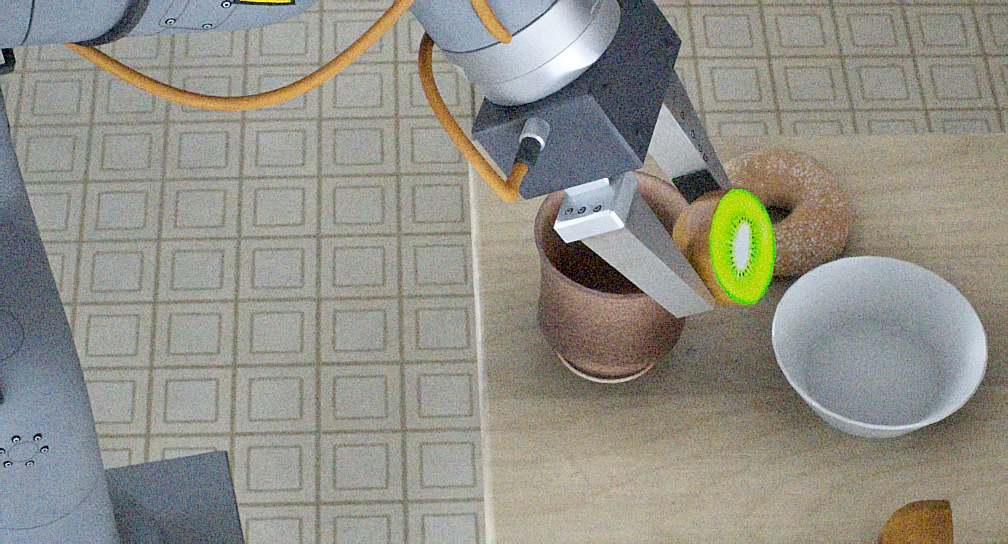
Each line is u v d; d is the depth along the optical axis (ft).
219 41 7.931
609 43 3.290
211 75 7.829
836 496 3.941
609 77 3.283
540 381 4.075
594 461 3.972
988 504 3.938
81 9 2.924
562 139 3.303
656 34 3.423
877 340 4.139
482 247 4.262
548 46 3.227
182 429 6.913
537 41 3.219
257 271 7.302
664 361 4.111
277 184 7.532
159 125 7.679
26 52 7.875
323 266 7.323
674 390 4.072
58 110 7.709
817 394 4.060
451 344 7.147
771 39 8.020
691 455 3.986
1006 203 4.371
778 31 8.046
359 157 7.616
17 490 3.643
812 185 4.281
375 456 6.876
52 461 3.620
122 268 7.292
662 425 4.024
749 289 3.577
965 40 8.054
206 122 7.693
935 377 4.090
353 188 7.531
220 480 4.489
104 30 2.981
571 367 4.085
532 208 4.324
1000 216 4.350
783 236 4.195
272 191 7.512
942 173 4.413
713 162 3.626
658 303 3.862
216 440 6.892
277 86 7.806
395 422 6.956
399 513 6.753
